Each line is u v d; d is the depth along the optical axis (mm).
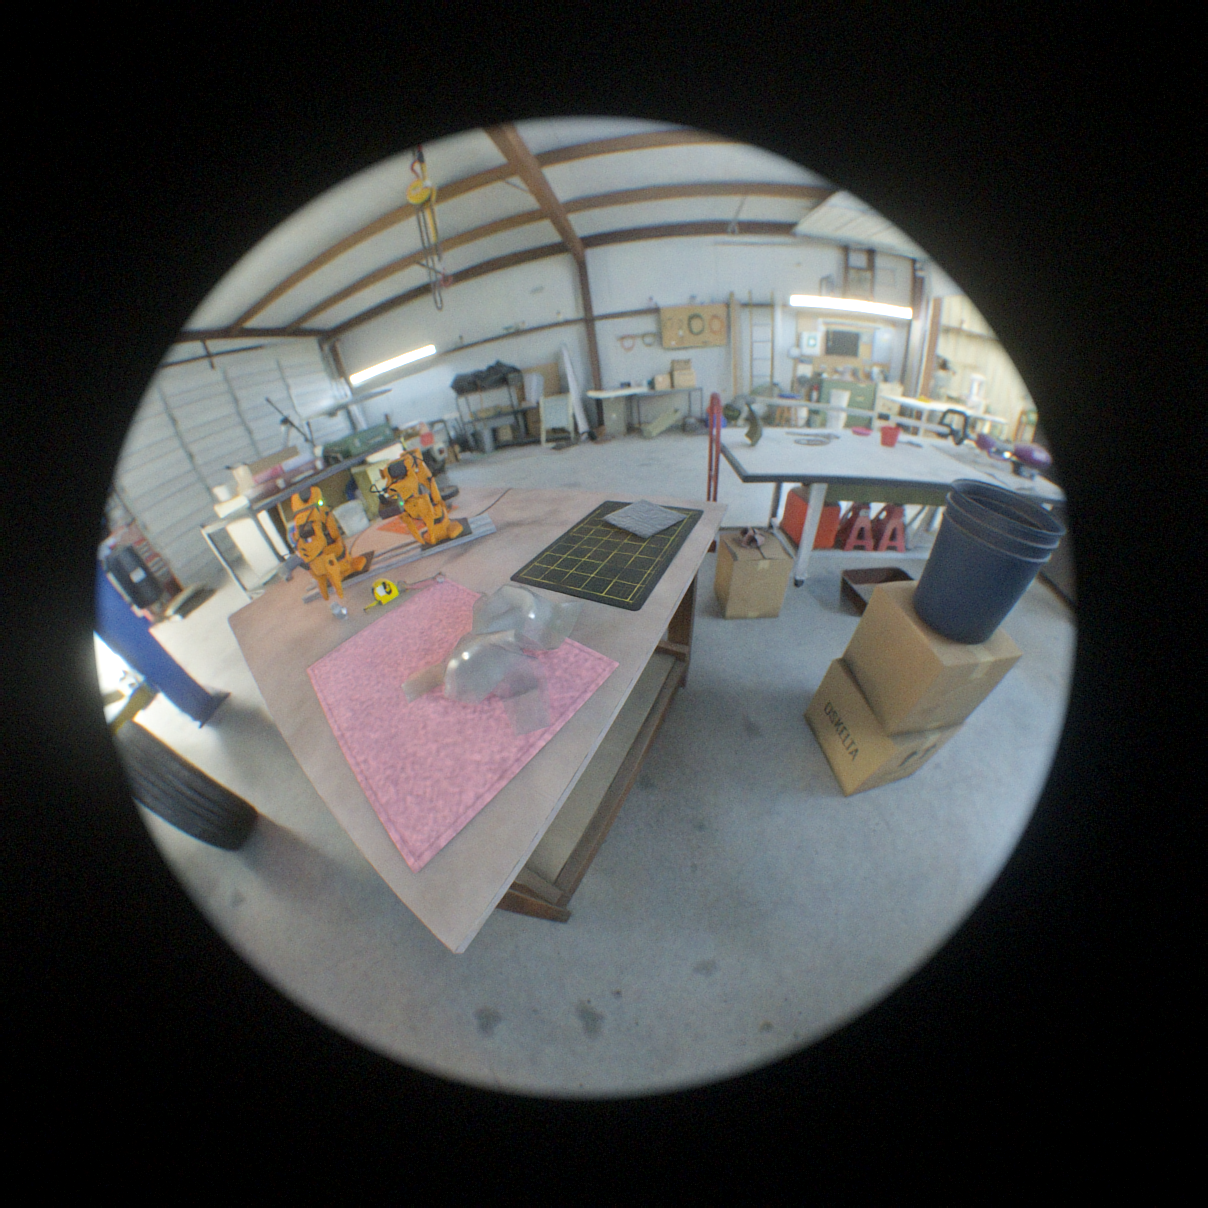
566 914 730
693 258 4295
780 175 2298
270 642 646
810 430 1678
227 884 782
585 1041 511
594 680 445
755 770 1031
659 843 905
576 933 734
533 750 374
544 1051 494
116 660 2416
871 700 780
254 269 2414
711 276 4440
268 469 1406
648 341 5382
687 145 1999
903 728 674
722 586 1633
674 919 731
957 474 1008
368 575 814
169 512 3130
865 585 1671
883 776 792
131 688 1079
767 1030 462
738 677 1352
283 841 954
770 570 1422
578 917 768
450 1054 478
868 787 844
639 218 3686
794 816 883
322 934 707
